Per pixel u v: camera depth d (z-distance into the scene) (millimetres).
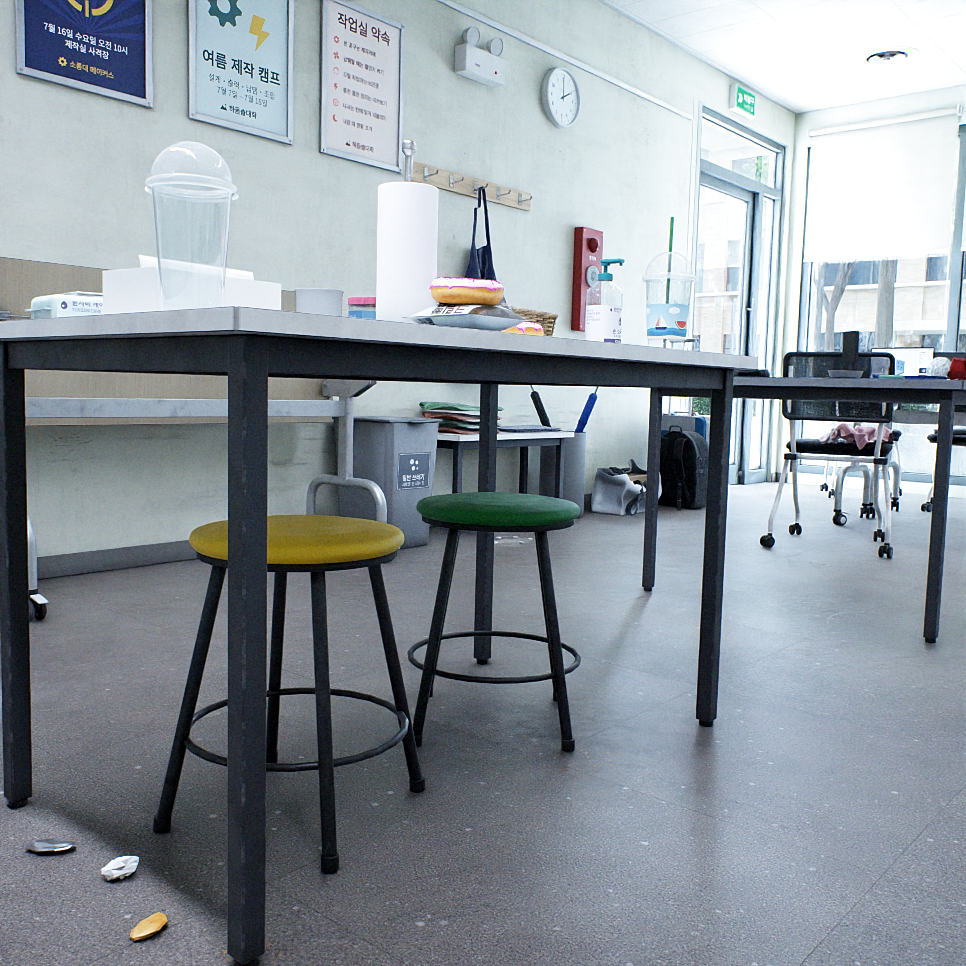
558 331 5164
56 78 3026
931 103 6562
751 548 4148
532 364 1380
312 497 3830
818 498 6284
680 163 5986
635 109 5555
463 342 1206
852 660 2414
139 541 3390
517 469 4990
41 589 2981
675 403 6180
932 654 2492
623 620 2775
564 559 3756
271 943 1128
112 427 3279
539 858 1350
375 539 1365
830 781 1648
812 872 1331
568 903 1234
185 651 2338
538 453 5116
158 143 3323
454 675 1739
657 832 1440
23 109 2973
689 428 5706
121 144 3222
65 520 3180
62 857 1318
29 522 2593
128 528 3354
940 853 1397
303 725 1852
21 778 1461
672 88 5843
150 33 3251
